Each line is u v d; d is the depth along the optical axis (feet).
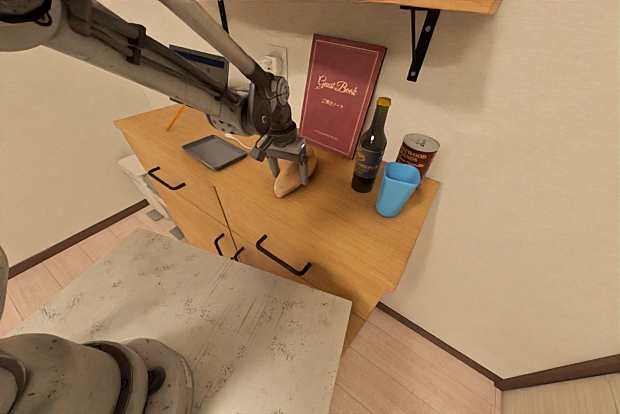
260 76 0.687
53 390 0.449
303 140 1.317
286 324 1.058
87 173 3.790
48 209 3.577
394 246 1.317
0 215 3.181
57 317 1.008
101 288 1.115
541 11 1.100
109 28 0.404
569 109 1.234
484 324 2.540
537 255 1.777
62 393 0.454
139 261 1.235
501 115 1.411
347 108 1.791
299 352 0.980
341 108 1.817
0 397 0.371
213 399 0.849
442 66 1.436
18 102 2.891
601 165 1.289
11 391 0.386
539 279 1.880
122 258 1.240
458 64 1.386
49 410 0.433
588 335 1.920
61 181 3.561
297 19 1.774
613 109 1.149
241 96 0.795
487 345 2.713
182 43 2.681
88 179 3.836
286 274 1.935
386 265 1.219
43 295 3.402
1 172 3.022
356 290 1.401
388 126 1.856
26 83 2.879
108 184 4.112
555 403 2.219
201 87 0.612
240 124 0.831
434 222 2.138
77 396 0.481
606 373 1.948
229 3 2.028
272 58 1.968
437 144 1.526
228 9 2.069
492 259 2.018
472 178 1.721
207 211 2.161
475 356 2.969
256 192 1.573
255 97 0.775
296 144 1.282
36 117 3.068
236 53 0.570
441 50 1.394
